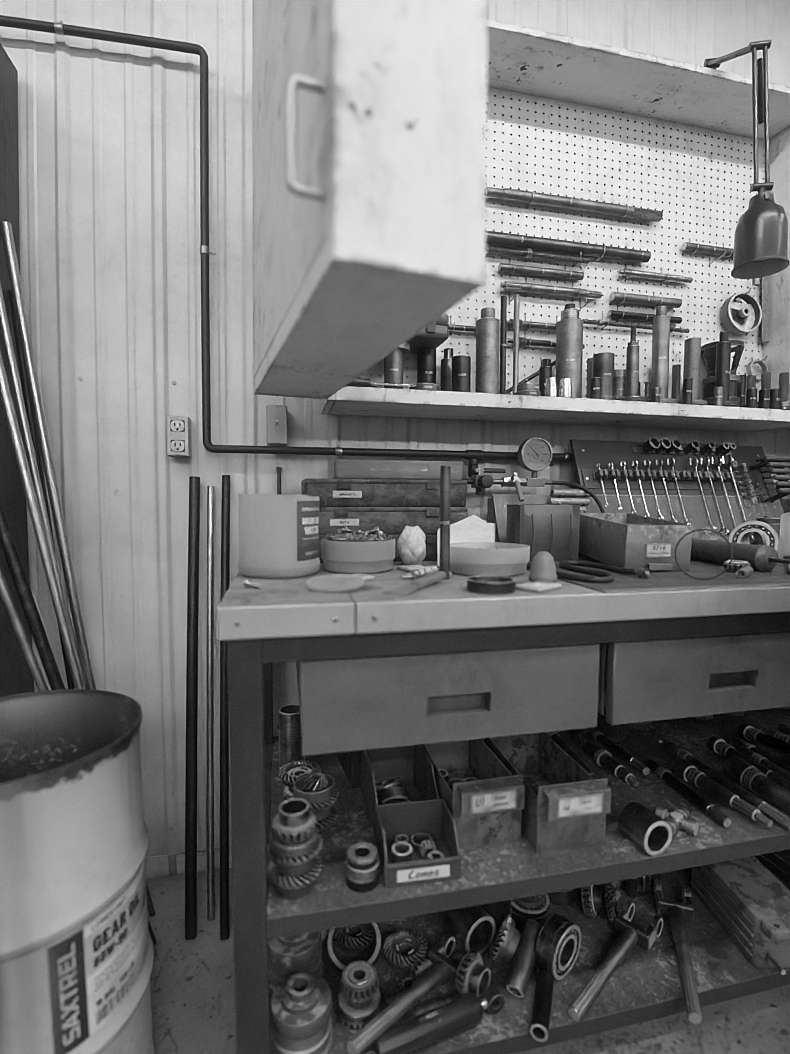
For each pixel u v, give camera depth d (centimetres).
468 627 83.0
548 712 89.8
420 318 68.3
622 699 92.7
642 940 110.0
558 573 103.0
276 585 94.3
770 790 111.6
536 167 152.3
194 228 137.6
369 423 150.6
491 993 96.3
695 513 156.7
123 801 82.8
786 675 100.1
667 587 92.1
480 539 125.1
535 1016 92.8
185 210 137.1
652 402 143.8
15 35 126.3
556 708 90.1
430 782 107.6
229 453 143.1
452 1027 90.9
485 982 100.2
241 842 79.5
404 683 84.1
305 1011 86.6
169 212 136.3
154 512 140.0
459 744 126.8
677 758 124.7
